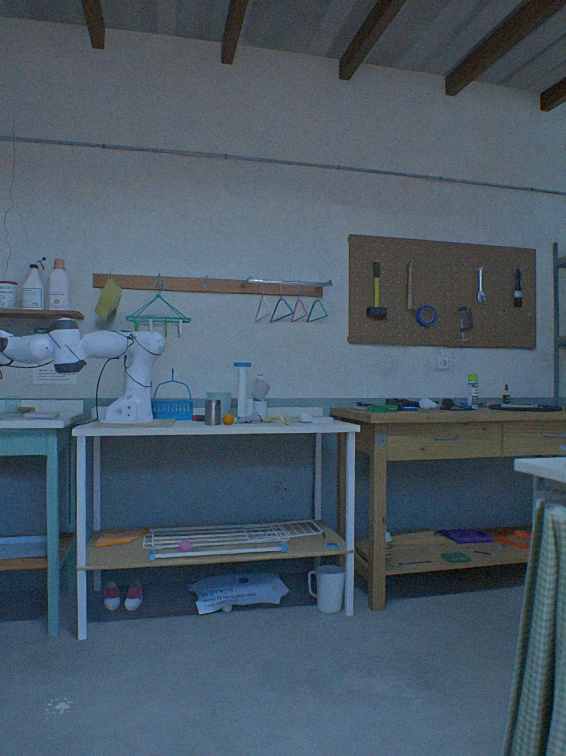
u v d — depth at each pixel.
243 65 2.828
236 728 1.567
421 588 2.669
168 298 2.738
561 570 1.169
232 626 2.244
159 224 2.729
